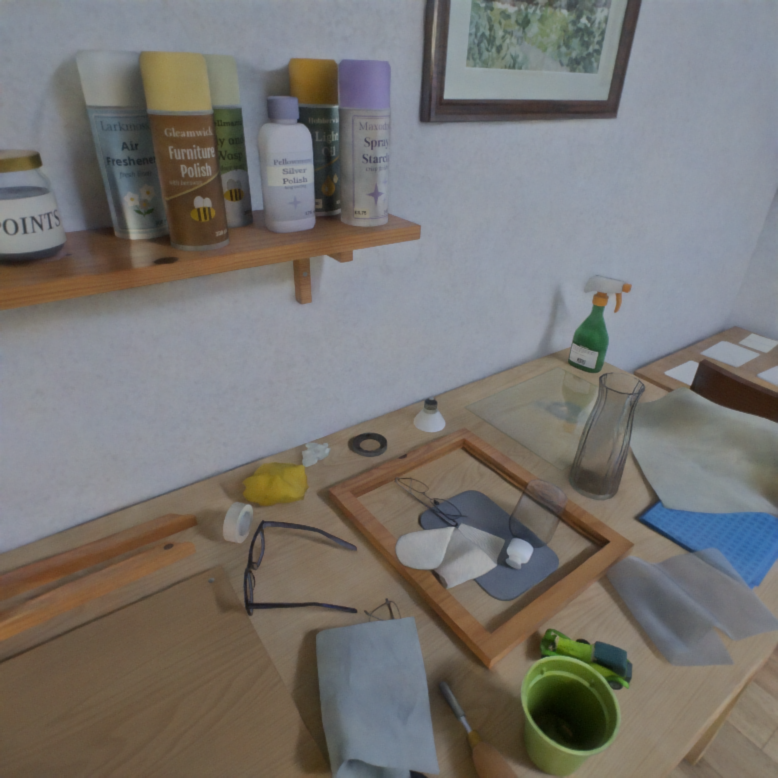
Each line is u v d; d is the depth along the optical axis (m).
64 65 0.573
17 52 0.546
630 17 1.002
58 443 0.749
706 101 1.294
